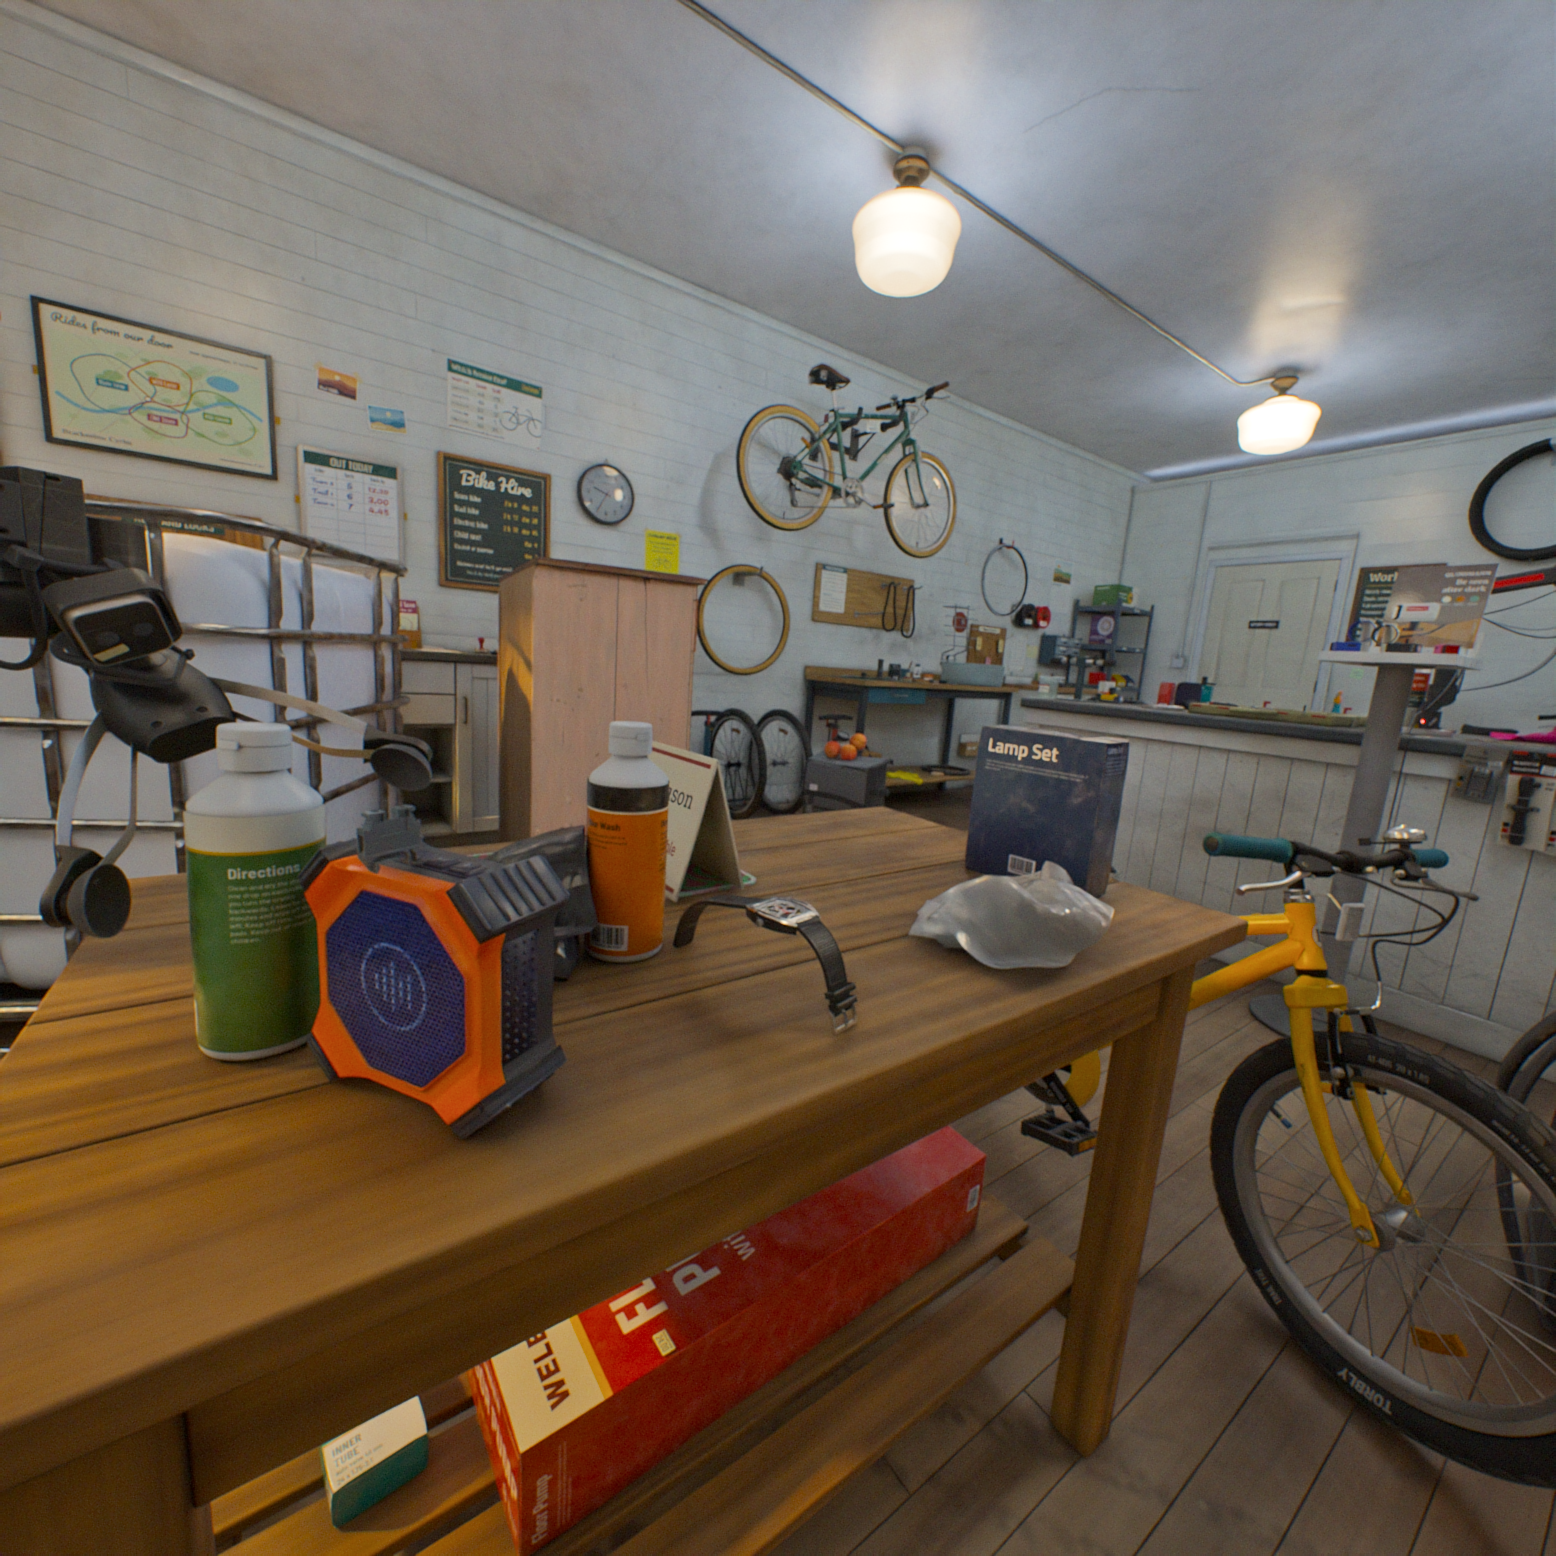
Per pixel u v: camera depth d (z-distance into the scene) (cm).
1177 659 607.7
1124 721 268.0
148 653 44.5
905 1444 85.2
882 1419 69.8
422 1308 32.2
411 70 237.3
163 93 242.8
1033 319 373.5
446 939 33.2
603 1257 37.8
